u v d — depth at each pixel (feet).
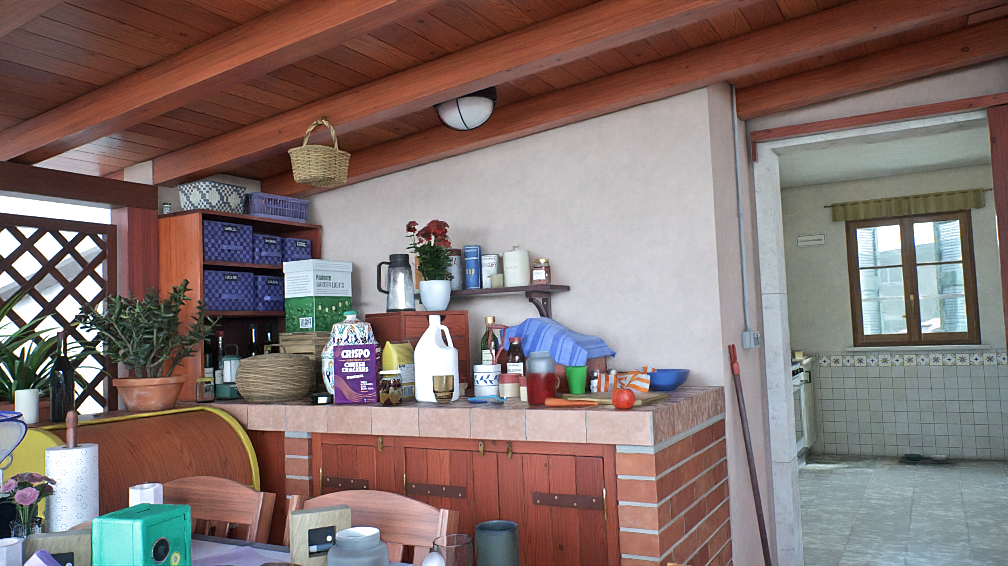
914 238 22.281
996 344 21.151
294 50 7.260
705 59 9.367
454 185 11.595
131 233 10.684
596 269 10.423
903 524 15.106
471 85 8.707
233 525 9.001
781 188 24.056
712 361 9.617
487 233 11.282
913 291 22.197
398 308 10.251
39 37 7.236
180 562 4.772
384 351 9.355
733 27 8.929
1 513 5.699
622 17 7.720
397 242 12.078
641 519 7.167
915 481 18.903
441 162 11.726
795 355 22.246
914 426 22.027
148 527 4.537
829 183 23.395
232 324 12.253
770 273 11.498
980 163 21.254
